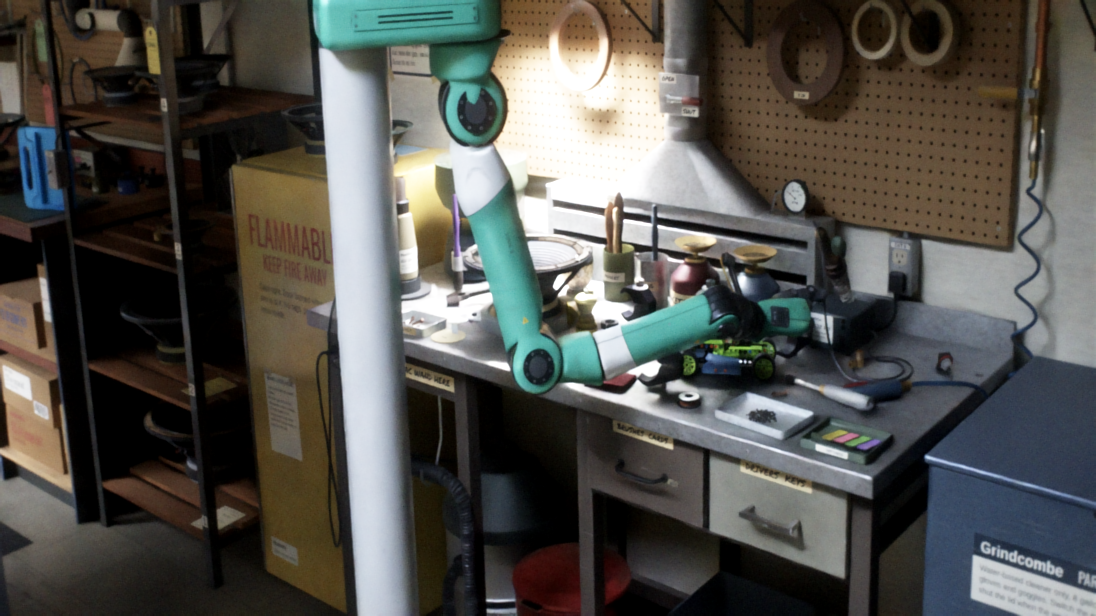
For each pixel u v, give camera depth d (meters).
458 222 3.081
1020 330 2.480
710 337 2.305
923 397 2.361
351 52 2.040
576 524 3.555
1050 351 2.534
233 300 4.045
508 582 3.174
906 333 2.696
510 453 3.304
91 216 4.116
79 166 4.679
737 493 2.285
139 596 3.778
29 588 3.851
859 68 2.666
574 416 3.479
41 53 3.848
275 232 3.447
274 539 3.750
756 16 2.811
